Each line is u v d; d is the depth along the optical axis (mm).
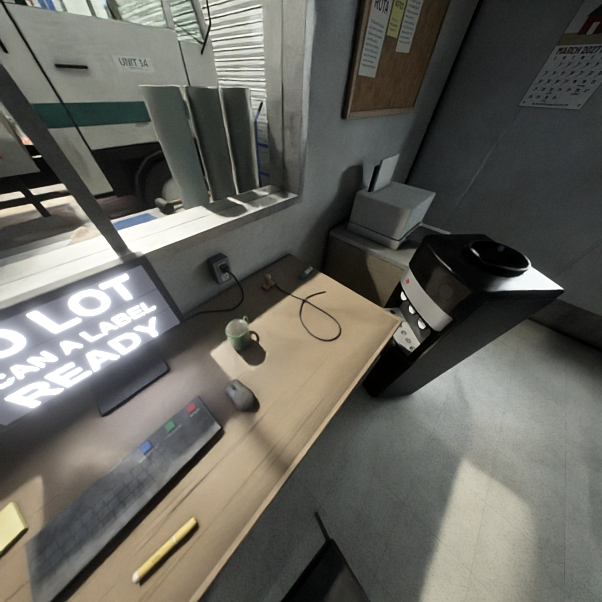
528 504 1004
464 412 1283
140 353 699
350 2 663
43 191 3551
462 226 1839
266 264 1076
